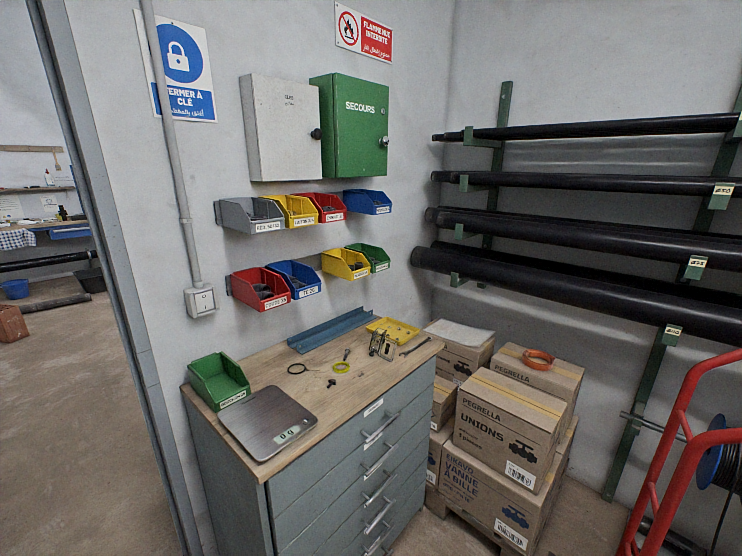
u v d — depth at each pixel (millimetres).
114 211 764
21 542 1390
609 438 1527
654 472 1015
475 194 1668
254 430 785
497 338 1784
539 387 1391
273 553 823
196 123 847
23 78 3893
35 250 4303
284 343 1198
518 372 1439
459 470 1351
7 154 3937
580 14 1228
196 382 913
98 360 2662
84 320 3328
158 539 1405
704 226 1125
